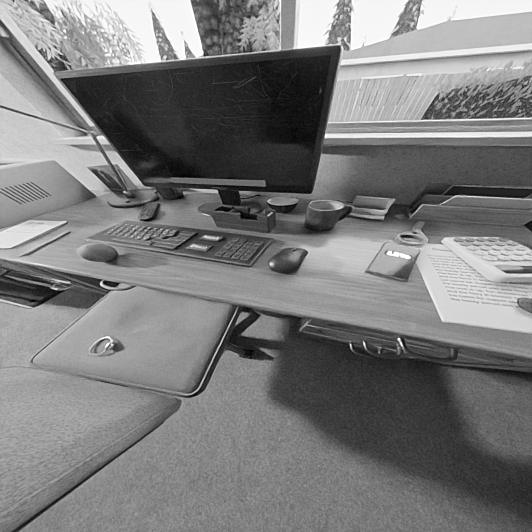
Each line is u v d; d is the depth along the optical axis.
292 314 0.308
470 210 0.462
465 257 0.380
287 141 0.374
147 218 0.562
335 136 0.478
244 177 0.475
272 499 0.524
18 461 0.179
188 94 0.332
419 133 0.474
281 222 0.541
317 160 0.400
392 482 0.541
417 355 0.330
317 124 0.337
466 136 0.409
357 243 0.447
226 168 0.460
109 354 0.483
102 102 0.372
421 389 0.715
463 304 0.303
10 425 0.227
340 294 0.327
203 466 0.576
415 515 0.496
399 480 0.543
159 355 0.475
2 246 0.472
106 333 0.528
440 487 0.531
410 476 0.549
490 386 0.716
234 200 0.596
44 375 0.399
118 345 0.499
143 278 0.374
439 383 0.728
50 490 0.166
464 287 0.330
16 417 0.246
